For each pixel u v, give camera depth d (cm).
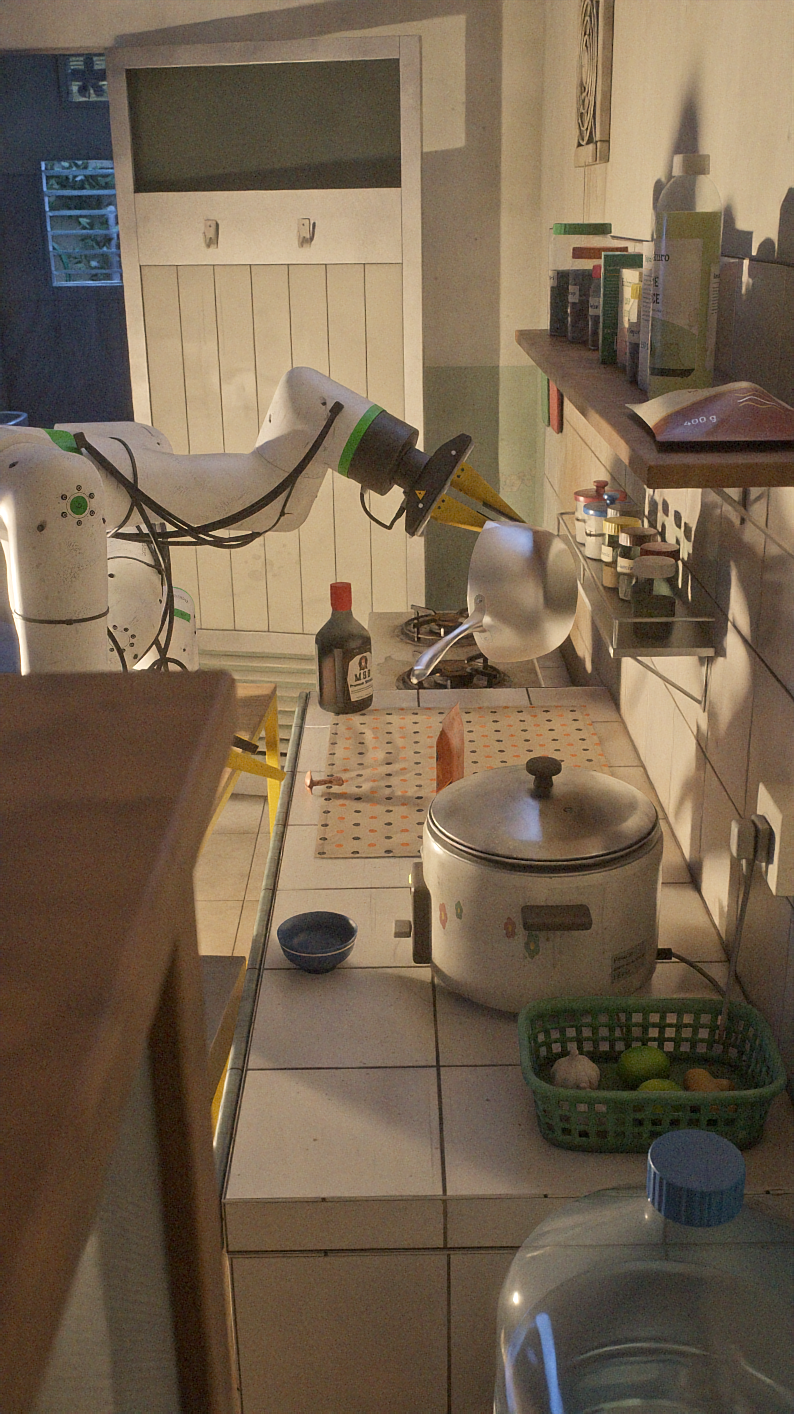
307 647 392.8
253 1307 128.6
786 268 135.7
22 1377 18.5
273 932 170.3
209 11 350.3
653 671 173.6
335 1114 136.0
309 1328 129.5
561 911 142.9
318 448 177.0
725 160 162.6
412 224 347.9
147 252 363.9
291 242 355.5
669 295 131.9
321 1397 132.3
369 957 164.3
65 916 28.7
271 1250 126.5
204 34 352.1
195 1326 46.1
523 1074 129.4
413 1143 131.6
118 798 34.4
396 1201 124.6
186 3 349.7
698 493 176.5
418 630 302.8
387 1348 130.3
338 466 181.9
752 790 151.8
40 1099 22.8
